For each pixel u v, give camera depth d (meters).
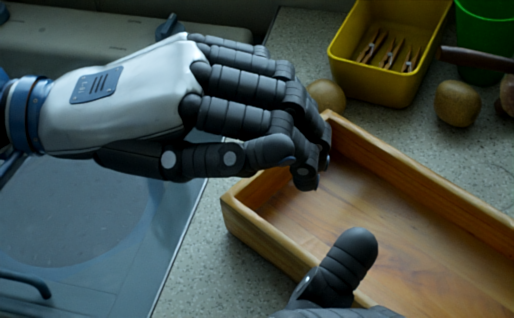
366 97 0.793
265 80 0.534
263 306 0.646
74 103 0.549
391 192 0.704
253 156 0.492
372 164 0.713
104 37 0.934
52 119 0.550
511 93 0.736
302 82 0.833
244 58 0.553
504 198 0.702
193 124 0.512
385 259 0.655
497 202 0.699
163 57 0.543
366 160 0.717
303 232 0.682
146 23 0.946
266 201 0.710
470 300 0.621
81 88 0.558
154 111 0.512
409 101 0.780
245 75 0.532
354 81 0.780
